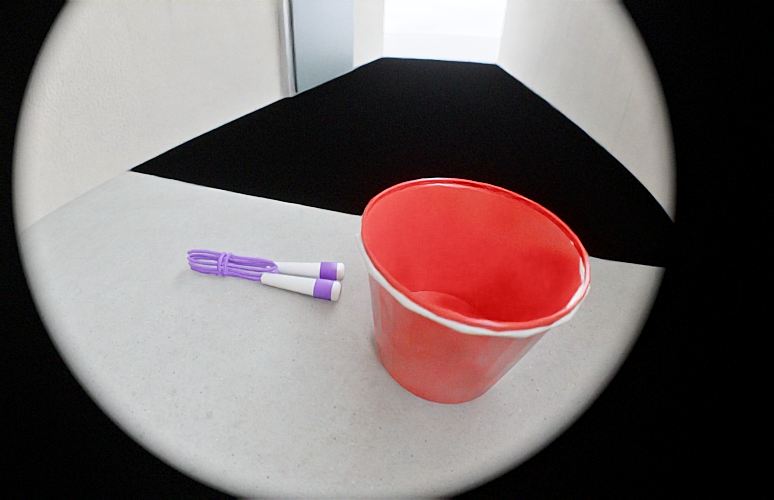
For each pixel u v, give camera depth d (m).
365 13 2.302
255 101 1.106
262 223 0.470
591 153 0.737
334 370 0.264
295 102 1.212
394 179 0.603
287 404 0.235
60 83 0.469
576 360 0.255
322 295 0.328
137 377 0.245
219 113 0.929
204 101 0.858
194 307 0.324
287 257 0.400
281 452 0.201
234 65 0.957
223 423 0.218
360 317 0.317
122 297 0.329
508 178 0.605
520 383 0.243
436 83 1.622
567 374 0.244
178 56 0.735
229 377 0.255
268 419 0.224
